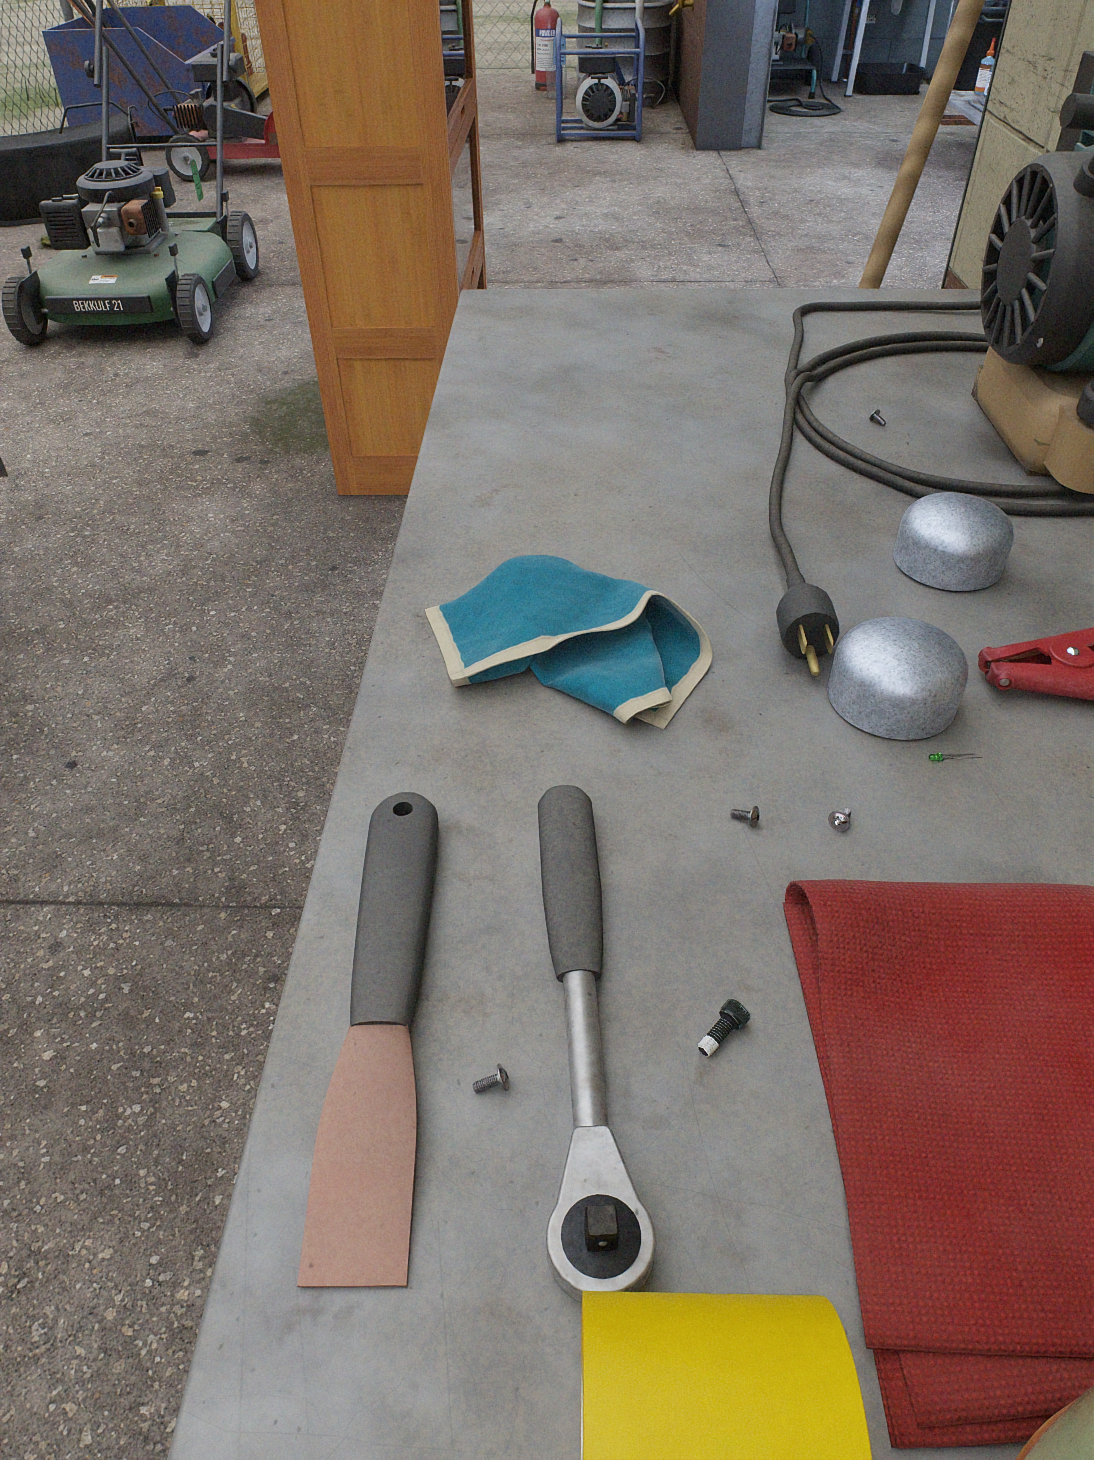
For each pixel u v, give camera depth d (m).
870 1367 0.270
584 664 0.491
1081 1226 0.290
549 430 0.693
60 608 1.889
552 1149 0.317
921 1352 0.267
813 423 0.683
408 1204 0.300
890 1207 0.294
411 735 0.462
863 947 0.352
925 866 0.400
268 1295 0.286
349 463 2.140
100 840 1.451
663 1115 0.325
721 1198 0.305
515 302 0.882
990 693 0.479
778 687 0.484
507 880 0.398
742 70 4.296
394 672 0.497
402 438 2.103
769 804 0.427
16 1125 1.130
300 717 1.647
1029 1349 0.266
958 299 0.877
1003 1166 0.305
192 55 5.047
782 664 0.498
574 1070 0.327
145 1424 0.912
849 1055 0.331
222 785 1.532
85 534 2.088
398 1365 0.272
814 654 0.488
